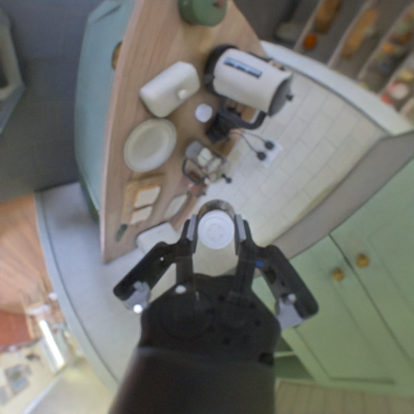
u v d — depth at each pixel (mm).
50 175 1142
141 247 946
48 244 913
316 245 282
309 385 404
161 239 950
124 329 761
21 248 1441
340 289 224
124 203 590
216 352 52
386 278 125
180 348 57
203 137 587
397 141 119
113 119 322
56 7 304
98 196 767
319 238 283
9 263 1430
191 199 1013
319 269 282
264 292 432
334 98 278
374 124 199
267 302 426
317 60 888
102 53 376
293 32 809
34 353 2521
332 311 241
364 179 212
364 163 247
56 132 920
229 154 718
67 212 1155
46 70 559
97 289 872
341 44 477
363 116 221
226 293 78
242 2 603
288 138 482
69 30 446
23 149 822
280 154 531
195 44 253
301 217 519
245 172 686
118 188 526
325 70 253
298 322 53
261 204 663
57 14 336
